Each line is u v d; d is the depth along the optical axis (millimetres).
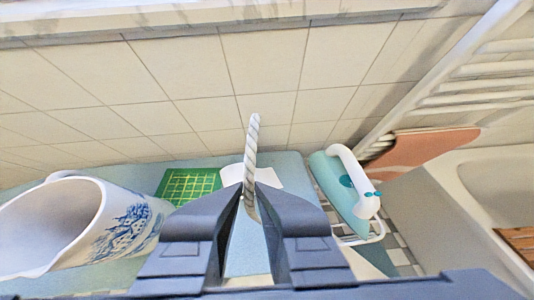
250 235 370
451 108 382
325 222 64
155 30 245
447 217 730
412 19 278
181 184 462
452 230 718
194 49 291
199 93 380
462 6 267
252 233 372
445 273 51
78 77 319
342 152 377
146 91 362
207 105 416
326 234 63
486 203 1030
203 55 302
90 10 216
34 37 238
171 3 217
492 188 1000
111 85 341
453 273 51
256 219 186
